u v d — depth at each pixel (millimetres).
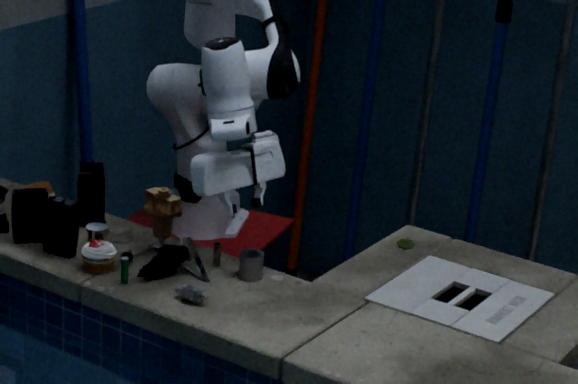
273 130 4334
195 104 2923
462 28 4057
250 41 4092
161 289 2473
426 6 4105
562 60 3711
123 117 3658
